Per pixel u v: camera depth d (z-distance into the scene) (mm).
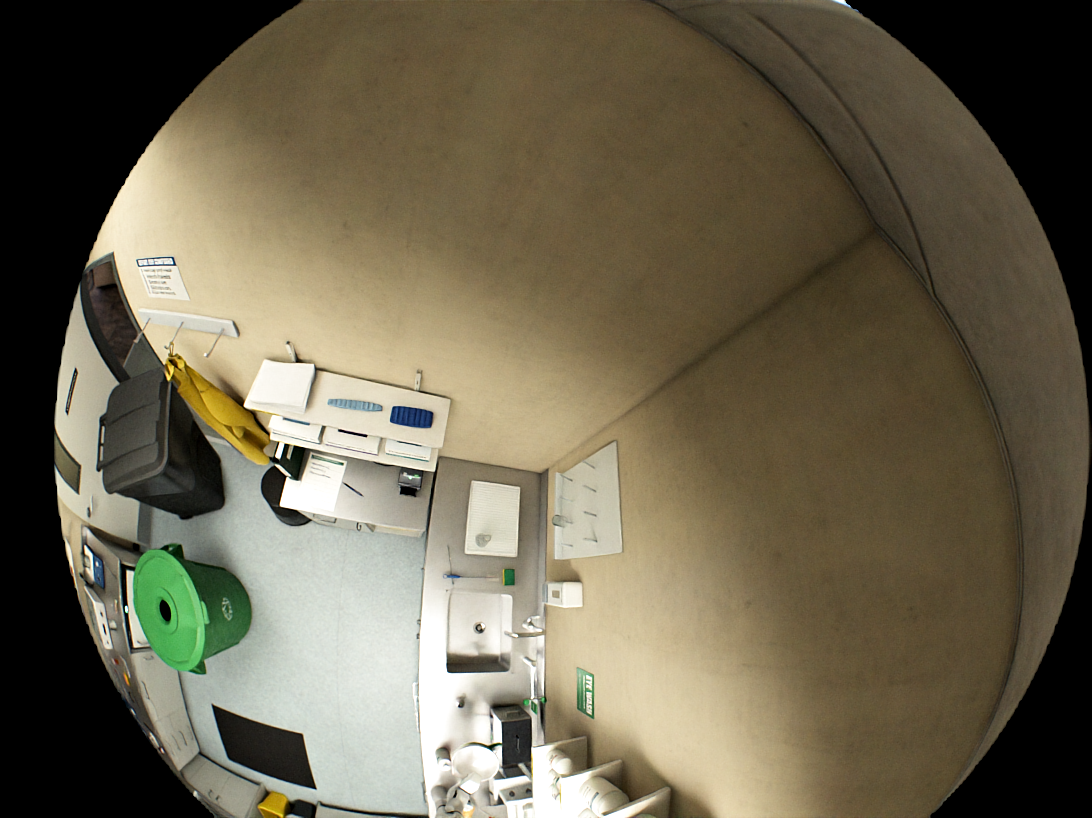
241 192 331
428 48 220
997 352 152
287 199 406
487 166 451
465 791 767
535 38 234
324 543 1935
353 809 1058
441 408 1134
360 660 1742
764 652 577
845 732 329
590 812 641
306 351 875
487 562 1660
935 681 216
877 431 470
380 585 2034
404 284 691
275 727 1129
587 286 727
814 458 593
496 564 1679
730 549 745
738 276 668
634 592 1034
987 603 180
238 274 528
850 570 466
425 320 813
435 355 956
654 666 860
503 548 1728
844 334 550
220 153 204
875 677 337
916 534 362
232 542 1537
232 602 1203
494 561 1680
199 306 560
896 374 438
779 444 680
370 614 1916
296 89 188
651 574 982
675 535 929
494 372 1050
